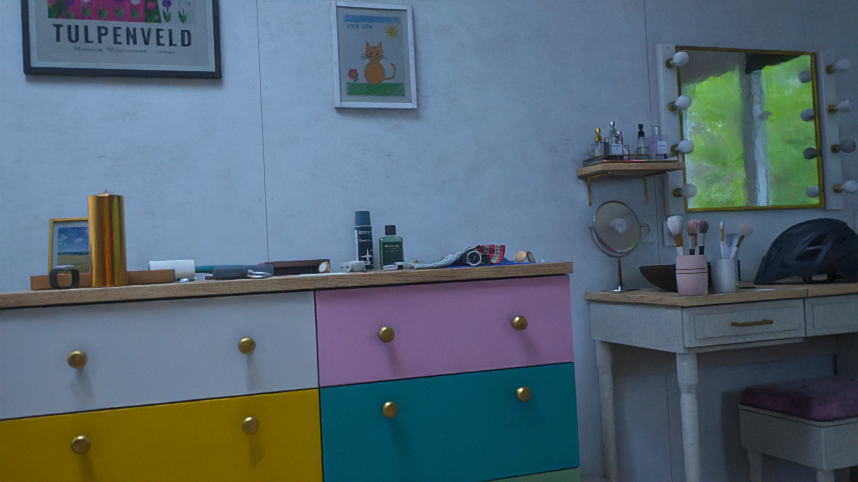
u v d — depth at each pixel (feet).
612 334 7.233
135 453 4.902
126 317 4.918
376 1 7.119
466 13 7.396
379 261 7.027
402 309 5.492
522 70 7.557
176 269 6.087
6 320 4.704
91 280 4.980
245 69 6.720
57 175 6.218
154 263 6.058
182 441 4.993
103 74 6.292
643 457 7.806
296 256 6.793
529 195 7.526
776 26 8.557
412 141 7.173
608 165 7.253
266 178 6.739
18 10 6.178
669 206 7.920
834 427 6.787
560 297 5.888
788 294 6.447
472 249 5.946
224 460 5.070
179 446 4.986
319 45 6.934
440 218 7.228
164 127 6.490
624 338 7.041
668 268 6.780
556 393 5.844
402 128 7.147
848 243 6.926
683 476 7.944
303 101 6.868
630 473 7.752
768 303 6.431
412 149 7.170
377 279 5.403
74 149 6.266
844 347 8.436
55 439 4.762
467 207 7.318
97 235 4.953
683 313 6.216
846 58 8.854
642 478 7.792
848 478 7.962
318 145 6.894
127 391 4.902
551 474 5.804
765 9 8.519
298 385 5.240
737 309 6.331
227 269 5.508
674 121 7.970
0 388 4.679
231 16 6.701
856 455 6.862
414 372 5.501
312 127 6.884
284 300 5.234
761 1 8.507
